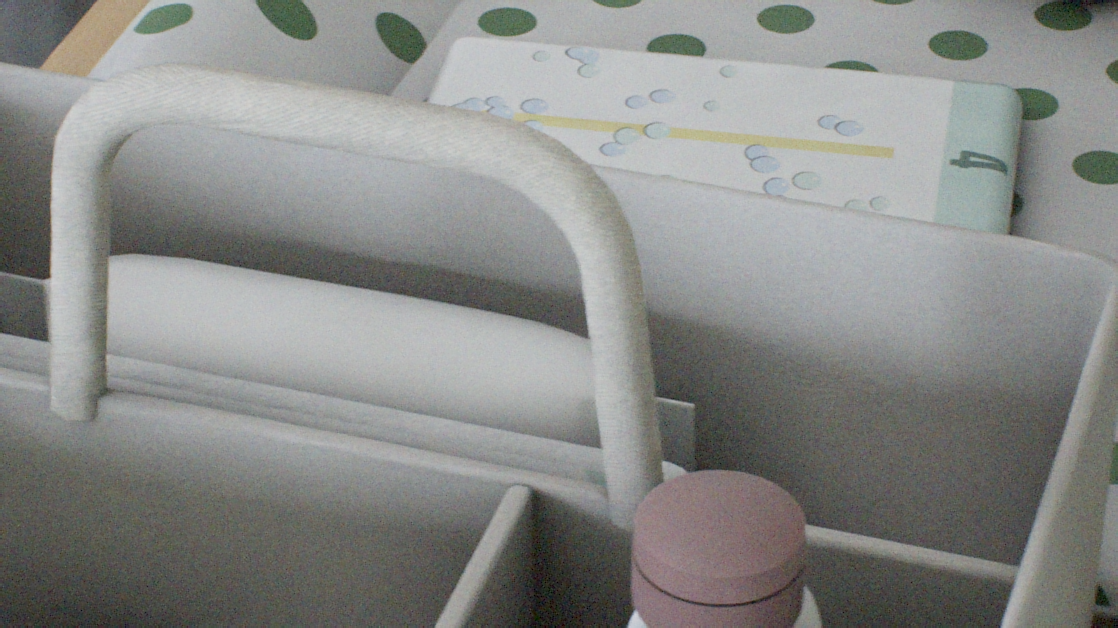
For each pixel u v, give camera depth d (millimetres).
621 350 730
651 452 748
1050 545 725
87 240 760
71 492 812
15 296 874
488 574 740
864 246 831
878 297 839
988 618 746
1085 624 849
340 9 1105
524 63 1082
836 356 853
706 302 856
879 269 834
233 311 850
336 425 810
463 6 1145
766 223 836
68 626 840
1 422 805
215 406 818
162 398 821
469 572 739
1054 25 1133
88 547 821
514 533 754
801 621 704
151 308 852
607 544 768
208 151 878
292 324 846
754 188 1023
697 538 678
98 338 780
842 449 870
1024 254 818
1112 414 814
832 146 1042
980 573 740
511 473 768
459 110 717
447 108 717
